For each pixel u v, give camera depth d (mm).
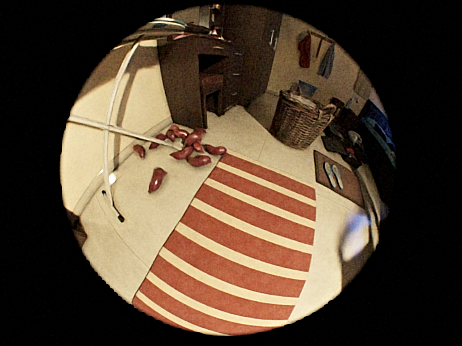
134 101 575
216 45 495
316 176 724
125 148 669
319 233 473
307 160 836
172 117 971
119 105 484
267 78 1691
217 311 238
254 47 771
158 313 172
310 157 866
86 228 317
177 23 203
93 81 220
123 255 324
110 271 235
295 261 385
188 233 453
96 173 483
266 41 782
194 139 727
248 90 1208
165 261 358
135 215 469
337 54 754
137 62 409
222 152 729
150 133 845
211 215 517
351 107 1321
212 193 590
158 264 343
